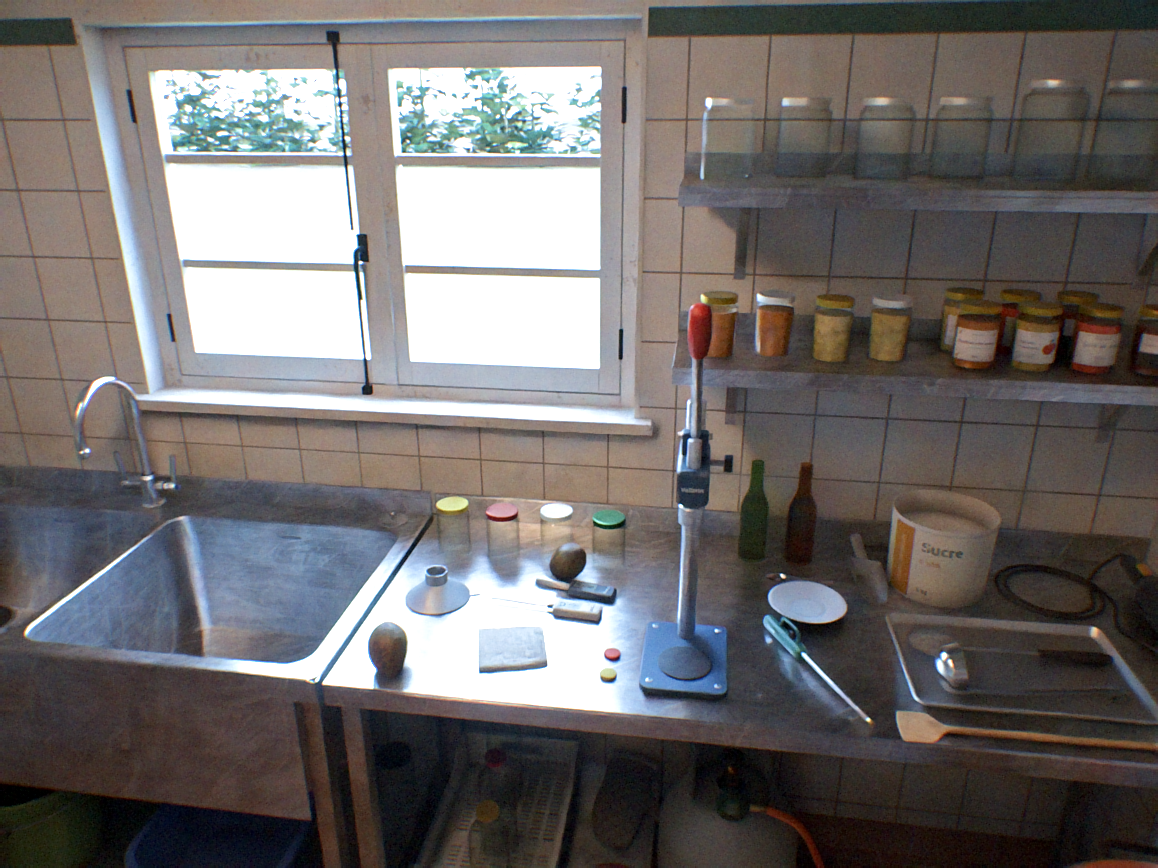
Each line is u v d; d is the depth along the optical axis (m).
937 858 2.204
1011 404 1.767
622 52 1.709
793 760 2.165
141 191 1.963
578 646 1.562
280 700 1.499
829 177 1.595
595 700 1.421
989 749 1.312
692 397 1.271
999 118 1.585
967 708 1.378
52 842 1.859
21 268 1.999
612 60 1.717
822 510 1.913
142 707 1.554
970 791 2.118
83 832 1.912
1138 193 1.343
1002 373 1.514
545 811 2.053
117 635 1.861
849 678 1.473
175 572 2.059
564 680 1.470
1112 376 1.496
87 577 1.789
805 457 1.875
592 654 1.539
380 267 1.931
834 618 1.609
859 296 1.736
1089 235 1.632
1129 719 1.347
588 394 1.975
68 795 1.847
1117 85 1.420
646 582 1.769
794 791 2.198
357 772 1.567
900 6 1.544
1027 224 1.642
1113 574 1.793
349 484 2.073
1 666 1.562
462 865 1.912
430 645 1.566
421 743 2.329
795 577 1.763
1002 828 2.143
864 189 1.401
